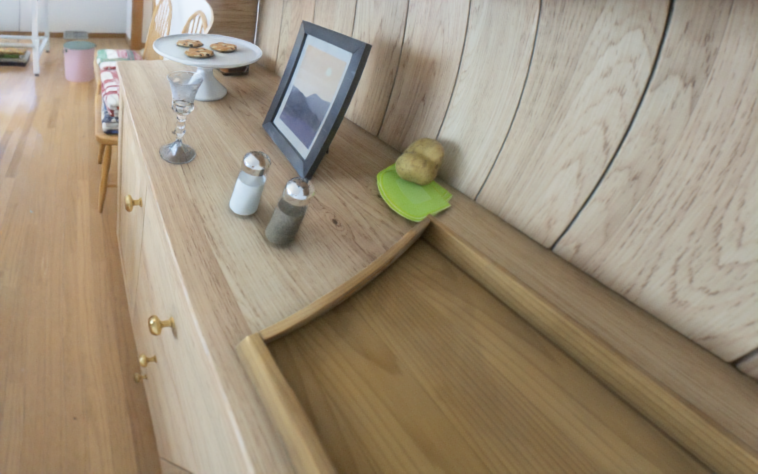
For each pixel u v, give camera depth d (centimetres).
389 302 8.8
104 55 187.5
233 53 61.4
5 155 148.3
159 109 56.4
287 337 10.0
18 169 137.9
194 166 38.3
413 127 31.0
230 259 21.5
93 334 51.0
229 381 7.4
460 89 23.0
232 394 6.1
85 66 267.2
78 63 264.1
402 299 8.3
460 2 24.6
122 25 438.1
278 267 19.1
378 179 27.3
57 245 91.2
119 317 59.2
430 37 30.4
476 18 21.4
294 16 68.5
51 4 418.5
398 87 36.0
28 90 240.8
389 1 39.7
